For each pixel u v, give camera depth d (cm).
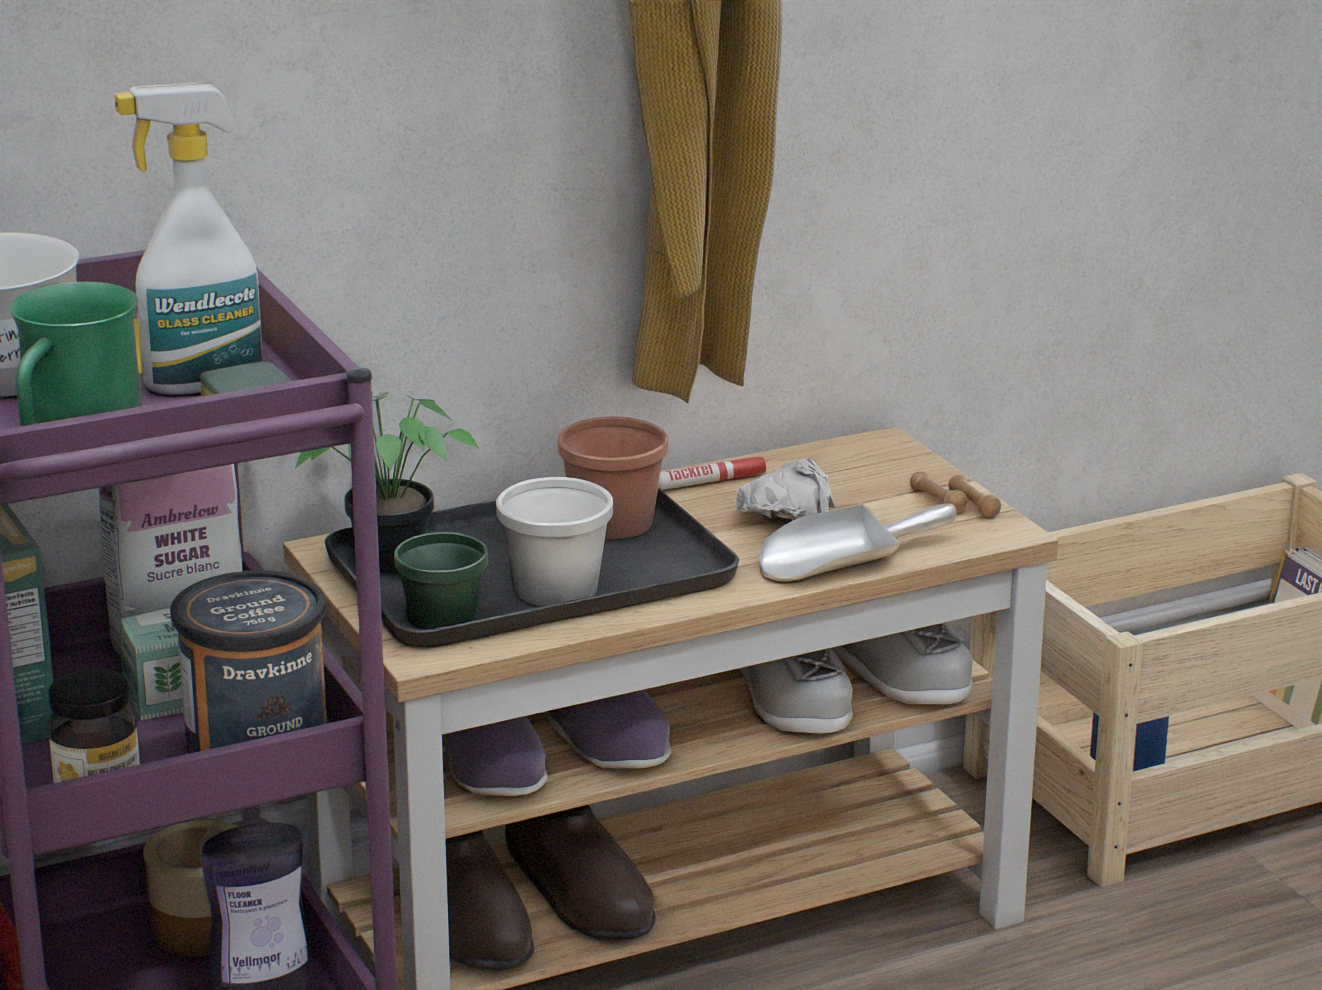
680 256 277.6
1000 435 320.9
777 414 306.2
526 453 294.0
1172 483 335.2
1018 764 293.2
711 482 296.0
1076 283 317.5
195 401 225.9
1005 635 287.8
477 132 277.5
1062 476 327.3
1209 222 322.6
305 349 242.2
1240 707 337.5
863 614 277.7
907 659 289.8
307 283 275.6
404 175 275.8
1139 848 310.0
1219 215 322.9
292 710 243.6
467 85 275.1
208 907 272.5
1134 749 311.9
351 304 278.6
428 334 283.6
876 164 299.6
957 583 281.5
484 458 292.0
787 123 292.8
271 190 270.2
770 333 301.8
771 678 285.9
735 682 297.0
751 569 276.6
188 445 218.4
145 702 255.5
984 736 328.4
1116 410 327.1
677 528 284.2
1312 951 297.4
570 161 283.3
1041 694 330.7
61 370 226.7
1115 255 318.4
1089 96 308.5
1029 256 313.1
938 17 296.1
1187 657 302.3
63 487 223.4
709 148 275.0
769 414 305.7
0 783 234.2
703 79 271.4
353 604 269.4
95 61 257.8
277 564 285.9
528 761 270.8
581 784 276.6
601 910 283.1
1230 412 335.0
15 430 220.3
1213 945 298.4
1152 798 308.0
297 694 243.4
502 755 270.9
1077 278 317.3
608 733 276.9
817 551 278.4
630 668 267.7
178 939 274.6
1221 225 323.6
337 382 230.6
